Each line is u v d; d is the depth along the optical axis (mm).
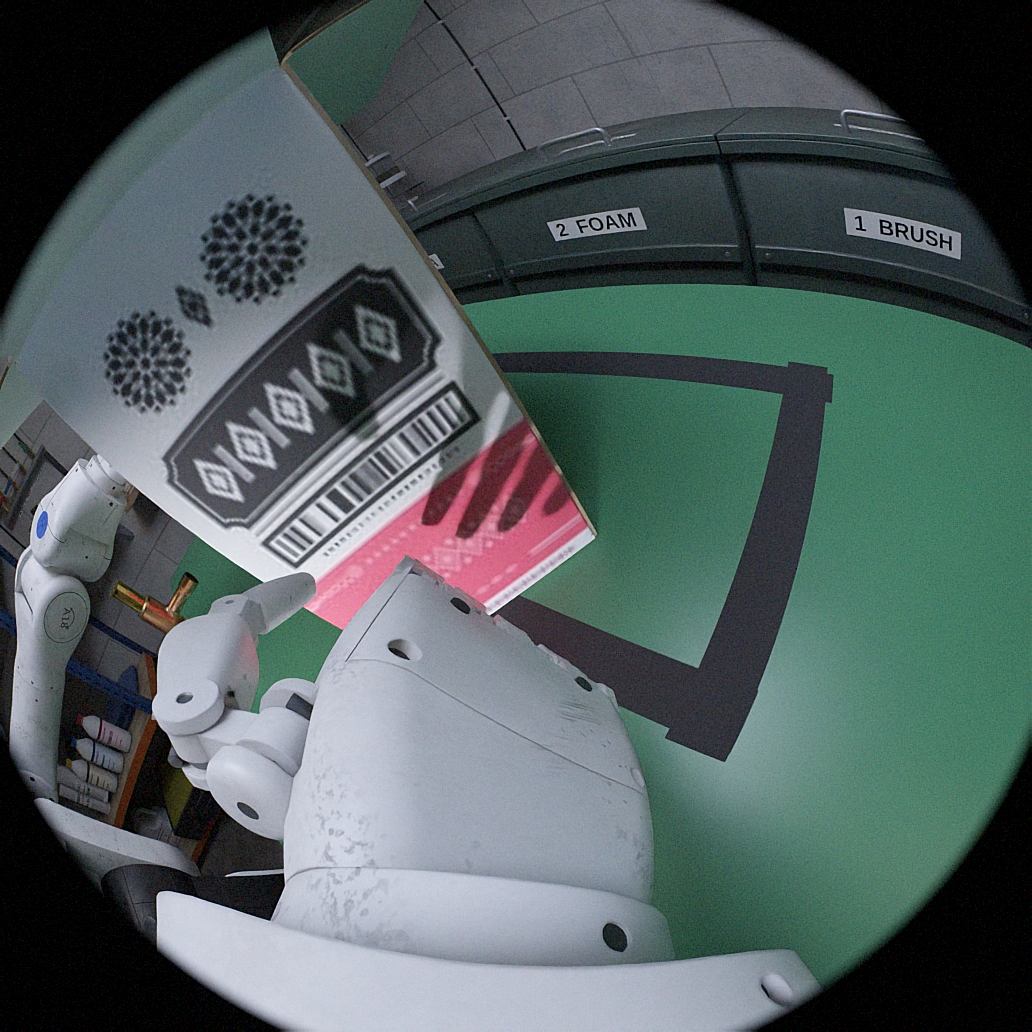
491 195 673
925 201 239
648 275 693
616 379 390
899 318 269
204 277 109
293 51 64
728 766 182
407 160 1322
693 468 297
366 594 242
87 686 976
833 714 168
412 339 167
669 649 236
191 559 670
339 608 240
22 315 59
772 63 429
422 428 195
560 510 268
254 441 160
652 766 201
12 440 630
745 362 330
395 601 88
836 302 318
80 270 74
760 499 258
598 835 55
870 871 104
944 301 335
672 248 601
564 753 71
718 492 277
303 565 210
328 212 118
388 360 168
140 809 980
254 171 93
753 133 334
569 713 88
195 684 60
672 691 221
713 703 206
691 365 357
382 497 208
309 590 131
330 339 151
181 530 1291
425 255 148
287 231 115
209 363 131
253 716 60
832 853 124
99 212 63
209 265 108
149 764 1203
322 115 91
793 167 351
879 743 144
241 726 57
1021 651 106
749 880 138
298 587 126
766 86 511
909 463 210
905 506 200
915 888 79
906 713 143
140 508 1138
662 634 243
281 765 52
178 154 71
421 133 1164
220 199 93
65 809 158
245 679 77
